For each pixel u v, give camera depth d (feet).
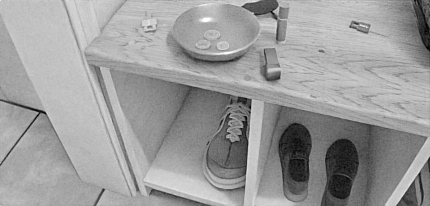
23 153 3.286
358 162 2.789
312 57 1.797
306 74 1.716
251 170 2.242
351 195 2.660
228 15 1.971
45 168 3.173
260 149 2.147
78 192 3.008
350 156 2.741
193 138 3.067
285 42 1.881
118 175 2.759
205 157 2.800
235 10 1.945
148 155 2.806
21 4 1.778
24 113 3.628
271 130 2.686
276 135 3.066
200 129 3.130
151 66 1.801
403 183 1.896
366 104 1.579
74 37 1.850
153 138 2.835
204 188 2.745
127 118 2.334
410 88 1.639
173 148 3.002
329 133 3.063
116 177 2.796
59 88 2.193
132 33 1.966
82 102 2.217
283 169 2.776
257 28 1.809
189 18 1.934
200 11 1.958
